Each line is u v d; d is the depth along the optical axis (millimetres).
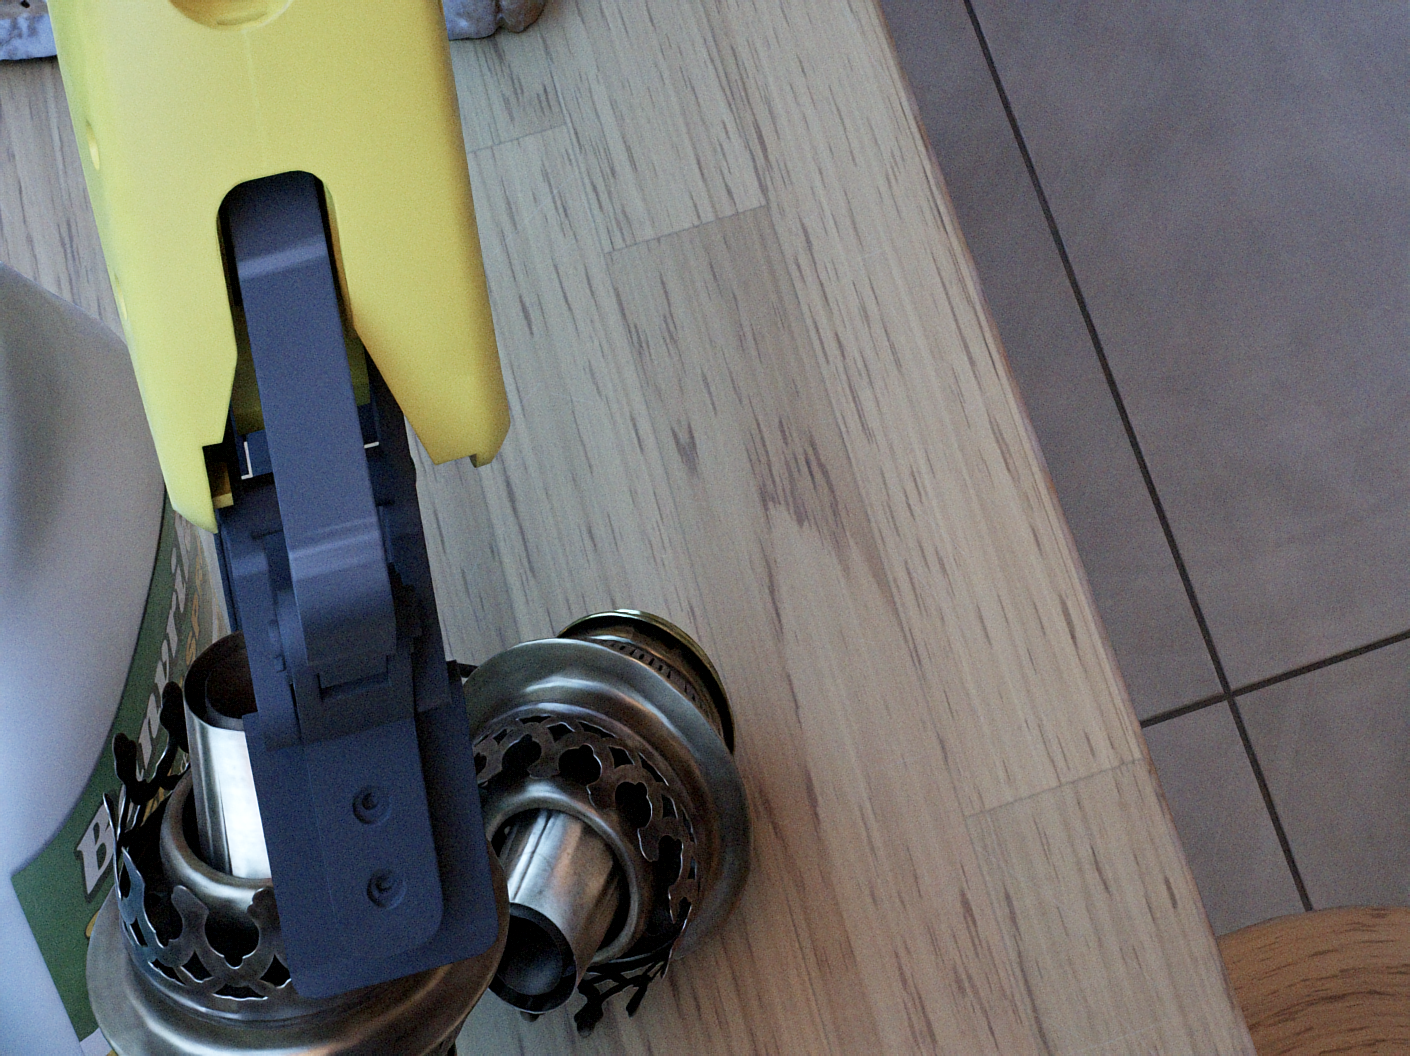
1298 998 897
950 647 663
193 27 366
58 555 524
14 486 505
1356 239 1759
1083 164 1792
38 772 525
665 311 708
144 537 555
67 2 369
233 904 449
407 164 378
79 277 719
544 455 690
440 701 416
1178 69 1824
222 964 444
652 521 681
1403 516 1668
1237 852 1572
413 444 693
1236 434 1697
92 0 365
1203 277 1750
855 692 658
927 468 685
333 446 374
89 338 548
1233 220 1769
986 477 684
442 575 676
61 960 555
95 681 536
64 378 527
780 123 734
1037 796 645
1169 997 621
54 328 526
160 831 463
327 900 434
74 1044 577
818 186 725
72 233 725
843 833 642
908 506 681
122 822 469
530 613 670
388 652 388
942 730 653
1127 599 1647
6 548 507
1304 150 1792
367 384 407
